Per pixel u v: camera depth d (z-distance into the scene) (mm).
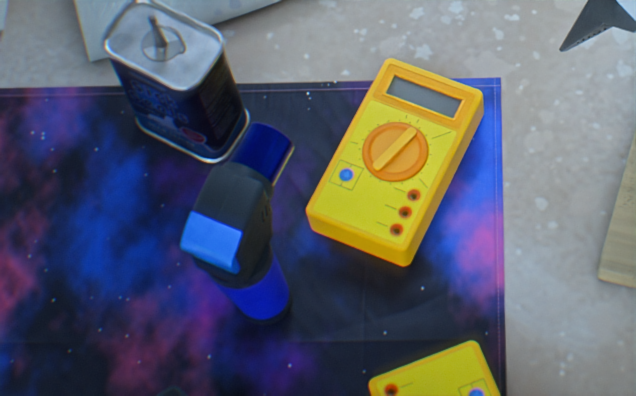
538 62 1127
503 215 1068
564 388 1007
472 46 1134
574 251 1055
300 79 1121
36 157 1089
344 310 1033
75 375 1009
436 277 1045
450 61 1128
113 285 1041
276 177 931
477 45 1134
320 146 1094
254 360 1016
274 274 972
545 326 1028
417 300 1037
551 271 1048
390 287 1041
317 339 1023
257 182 912
